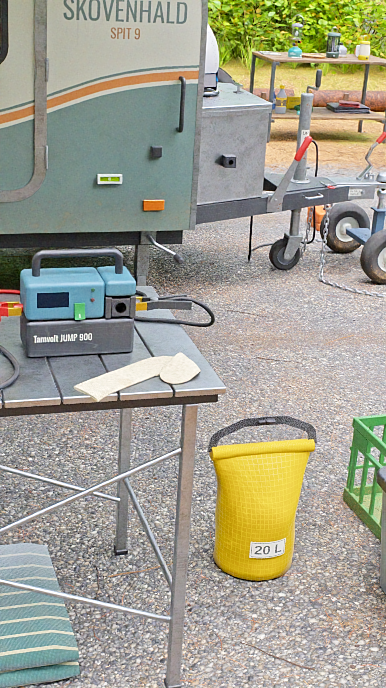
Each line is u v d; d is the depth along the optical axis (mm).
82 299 1954
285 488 2502
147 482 2968
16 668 2120
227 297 4507
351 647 2331
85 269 2015
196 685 2184
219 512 2538
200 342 3997
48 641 2150
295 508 2532
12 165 3643
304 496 2946
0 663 2100
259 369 3784
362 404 3552
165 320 2191
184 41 3648
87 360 1981
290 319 4295
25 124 3602
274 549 2513
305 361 3881
